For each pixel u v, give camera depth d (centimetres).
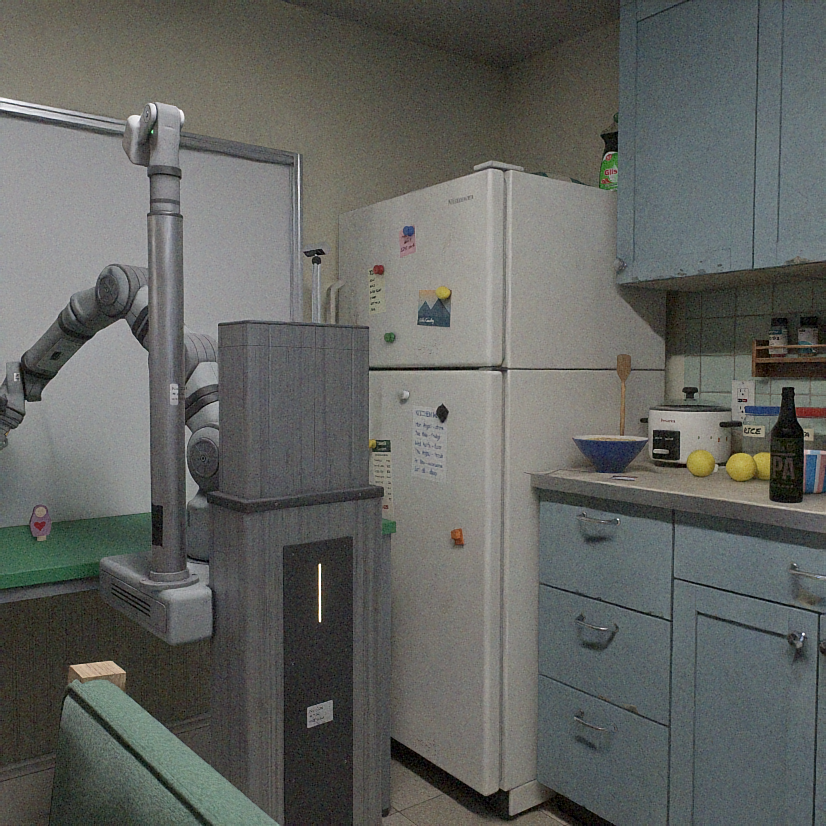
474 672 202.8
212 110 231.7
